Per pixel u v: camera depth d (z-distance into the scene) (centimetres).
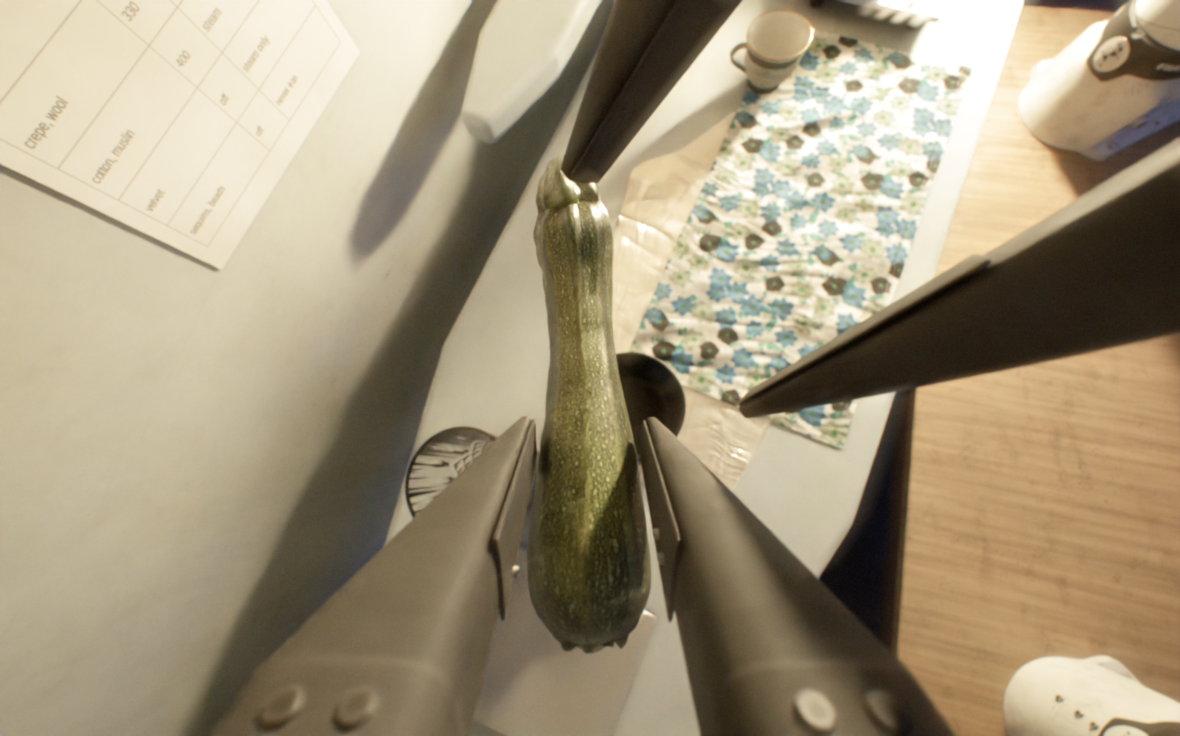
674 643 36.8
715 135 47.1
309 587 58.4
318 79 32.8
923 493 55.0
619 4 10.1
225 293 32.9
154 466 33.1
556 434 13.3
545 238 15.7
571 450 12.8
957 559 53.0
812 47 48.3
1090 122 59.3
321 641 5.9
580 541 11.4
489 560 8.1
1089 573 51.3
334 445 51.6
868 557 94.2
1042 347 7.3
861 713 5.1
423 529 8.3
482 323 45.1
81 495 29.3
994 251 8.2
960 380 57.5
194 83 26.1
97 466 29.5
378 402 56.4
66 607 31.2
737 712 5.5
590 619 11.0
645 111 12.0
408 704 5.3
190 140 27.0
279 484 45.8
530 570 12.2
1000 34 46.4
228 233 31.2
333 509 56.5
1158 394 54.8
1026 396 56.3
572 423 13.3
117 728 39.2
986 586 52.1
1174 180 6.0
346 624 6.2
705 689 6.5
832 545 37.3
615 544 11.6
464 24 44.5
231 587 45.3
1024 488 54.0
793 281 42.5
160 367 30.7
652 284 44.1
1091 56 55.8
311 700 5.2
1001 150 64.0
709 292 43.2
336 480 54.6
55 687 32.7
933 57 46.6
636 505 12.7
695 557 7.9
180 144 26.6
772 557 7.6
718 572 7.3
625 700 36.2
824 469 38.6
